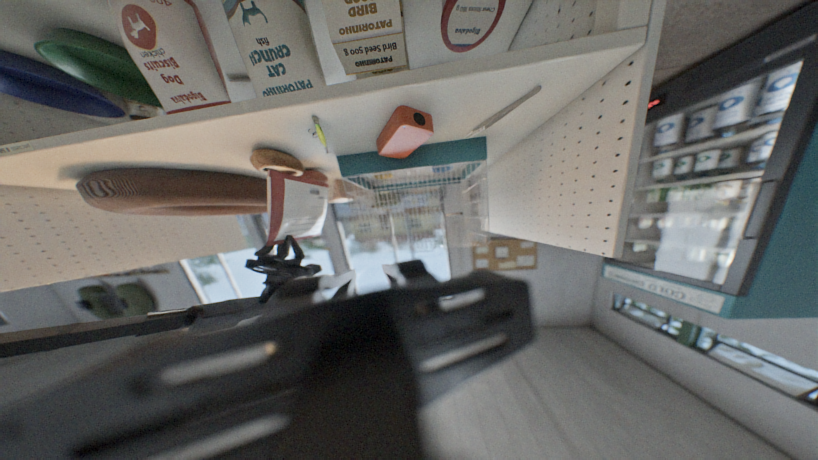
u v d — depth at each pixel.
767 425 1.057
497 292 0.062
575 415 1.285
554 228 0.294
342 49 0.215
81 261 0.401
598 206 0.216
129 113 0.381
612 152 0.192
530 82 0.188
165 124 0.209
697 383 1.327
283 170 0.342
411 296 0.051
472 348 2.007
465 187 0.495
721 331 1.180
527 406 1.371
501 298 0.062
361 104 0.199
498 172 0.469
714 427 1.152
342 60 0.229
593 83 0.198
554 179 0.279
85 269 0.404
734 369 1.160
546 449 1.118
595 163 0.222
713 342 1.250
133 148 0.249
